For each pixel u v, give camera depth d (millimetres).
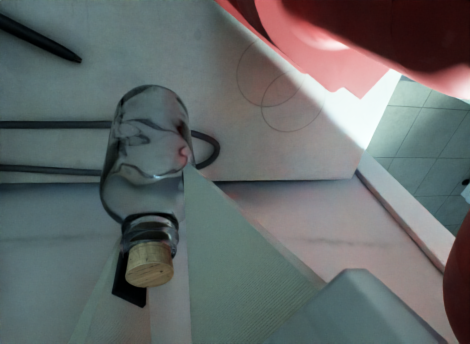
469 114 1521
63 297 235
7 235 275
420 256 329
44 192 327
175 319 233
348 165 374
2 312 219
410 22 87
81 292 240
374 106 326
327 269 295
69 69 242
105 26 229
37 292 235
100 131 280
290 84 290
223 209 61
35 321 217
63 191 333
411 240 348
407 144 1564
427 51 88
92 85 253
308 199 385
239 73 273
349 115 326
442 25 78
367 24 109
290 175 364
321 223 350
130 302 91
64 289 240
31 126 257
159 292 250
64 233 286
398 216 368
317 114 317
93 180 312
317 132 332
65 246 274
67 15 219
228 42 254
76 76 246
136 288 95
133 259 89
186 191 89
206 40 250
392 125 1464
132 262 88
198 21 239
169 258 93
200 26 242
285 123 316
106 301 84
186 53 253
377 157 1579
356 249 324
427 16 81
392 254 325
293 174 364
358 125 338
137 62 249
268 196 378
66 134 275
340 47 198
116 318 82
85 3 217
